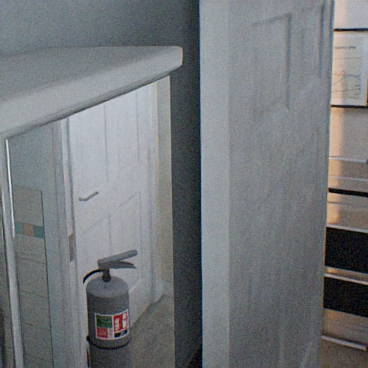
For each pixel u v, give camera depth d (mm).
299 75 1181
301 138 1246
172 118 1013
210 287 838
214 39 760
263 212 1001
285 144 1103
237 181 826
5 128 334
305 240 1386
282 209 1149
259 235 970
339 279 2989
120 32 822
